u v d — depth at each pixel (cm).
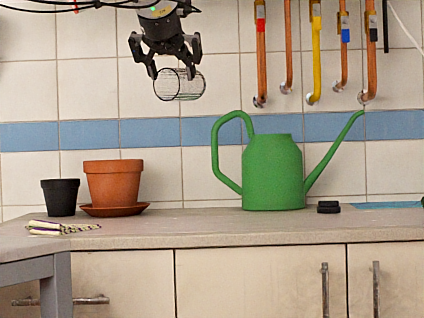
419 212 154.5
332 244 130.3
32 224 136.3
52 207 172.7
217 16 186.3
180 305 130.8
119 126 187.3
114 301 131.0
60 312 107.5
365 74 186.0
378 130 186.1
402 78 185.9
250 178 172.8
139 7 124.5
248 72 186.4
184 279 130.7
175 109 186.8
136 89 186.9
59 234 133.3
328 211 158.0
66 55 187.0
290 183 171.8
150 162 187.1
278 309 130.6
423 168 186.1
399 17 185.7
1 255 98.5
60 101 187.2
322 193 186.5
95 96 187.1
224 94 186.6
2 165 187.6
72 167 187.4
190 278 130.7
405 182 186.2
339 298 130.4
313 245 130.3
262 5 172.6
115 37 186.8
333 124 186.3
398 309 130.3
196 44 138.3
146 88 186.8
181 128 186.9
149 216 167.1
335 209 158.2
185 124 186.8
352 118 177.7
